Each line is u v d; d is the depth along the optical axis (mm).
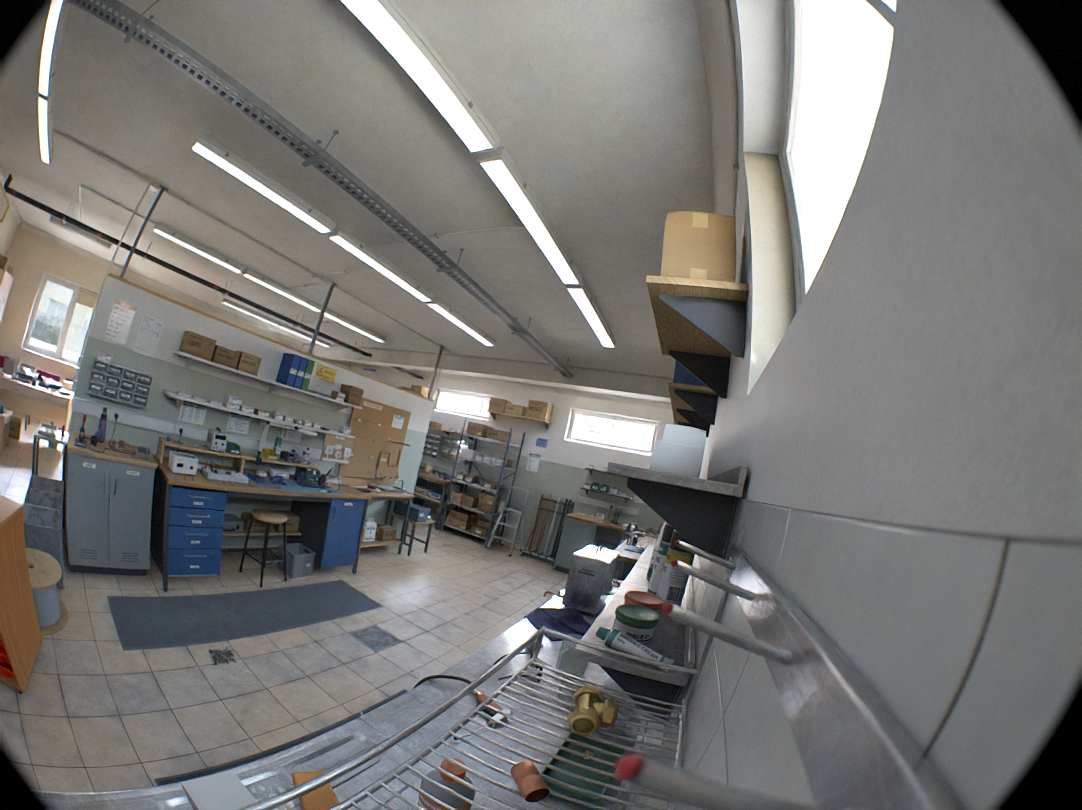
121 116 852
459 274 2512
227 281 3908
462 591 3772
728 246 852
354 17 740
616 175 1447
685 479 541
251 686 1301
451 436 7241
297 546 3109
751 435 565
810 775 61
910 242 100
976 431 59
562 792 519
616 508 5533
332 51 886
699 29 646
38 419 2456
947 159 55
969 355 65
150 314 1893
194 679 1100
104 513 1375
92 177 1298
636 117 1094
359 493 3470
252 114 1039
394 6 693
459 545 5631
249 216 2223
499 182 1574
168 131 1136
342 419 3895
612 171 1428
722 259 853
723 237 861
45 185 1066
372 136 1407
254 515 2516
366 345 6399
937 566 62
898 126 82
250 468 2918
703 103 930
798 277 639
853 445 166
